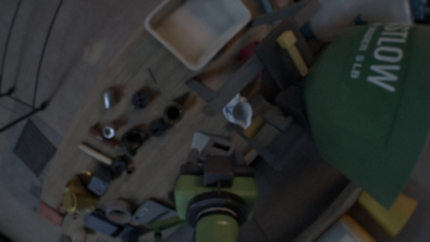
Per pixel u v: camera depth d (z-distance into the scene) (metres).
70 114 1.153
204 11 0.439
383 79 0.083
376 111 0.090
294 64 0.260
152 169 0.584
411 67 0.060
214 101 0.256
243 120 0.511
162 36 0.435
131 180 0.575
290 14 0.315
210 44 0.482
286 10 0.313
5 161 0.966
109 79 0.434
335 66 0.133
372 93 0.093
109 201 0.579
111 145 0.485
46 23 0.795
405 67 0.064
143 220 0.643
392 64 0.075
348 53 0.119
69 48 0.966
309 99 0.187
